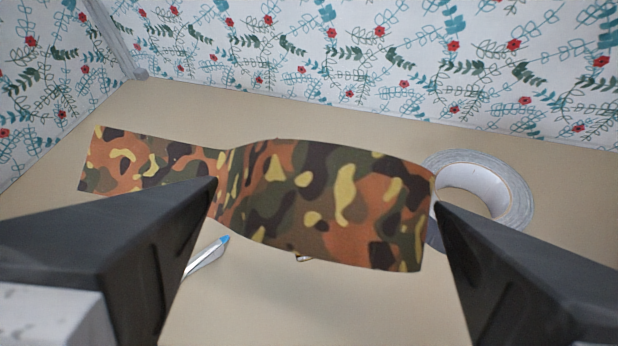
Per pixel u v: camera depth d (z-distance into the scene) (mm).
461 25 367
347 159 83
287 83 516
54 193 440
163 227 67
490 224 87
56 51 476
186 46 524
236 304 331
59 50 480
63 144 502
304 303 328
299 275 347
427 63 415
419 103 466
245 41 479
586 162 420
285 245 84
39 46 453
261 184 94
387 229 84
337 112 512
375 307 321
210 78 563
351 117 502
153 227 63
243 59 507
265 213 89
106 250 51
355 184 83
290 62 483
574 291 55
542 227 365
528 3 331
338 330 310
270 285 342
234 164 123
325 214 82
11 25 417
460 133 466
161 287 70
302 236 82
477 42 376
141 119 530
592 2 314
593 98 383
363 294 330
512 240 77
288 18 429
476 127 467
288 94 534
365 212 82
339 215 82
